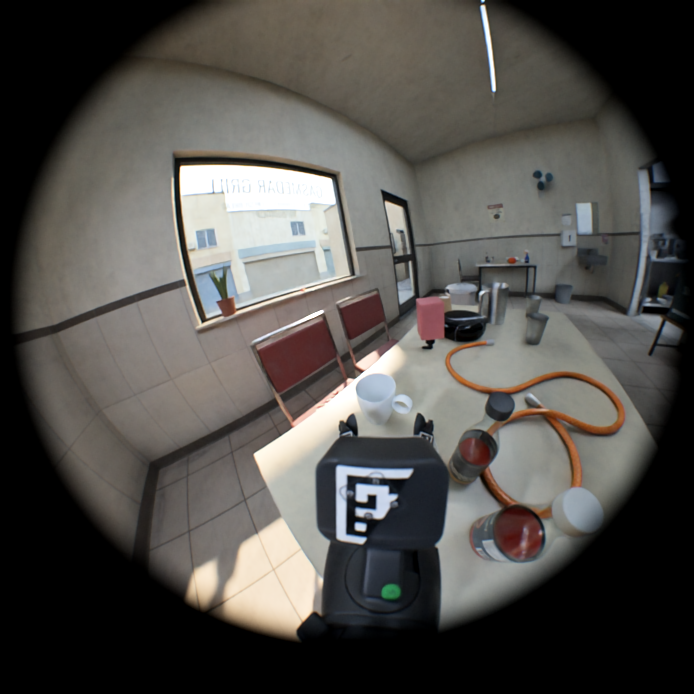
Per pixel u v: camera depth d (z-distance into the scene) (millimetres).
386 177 2145
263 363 558
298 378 641
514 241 2113
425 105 1225
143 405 479
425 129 1727
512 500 74
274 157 1015
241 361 1000
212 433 788
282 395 1233
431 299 475
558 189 1197
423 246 3221
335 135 1392
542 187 1375
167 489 332
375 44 478
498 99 807
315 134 1217
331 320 1584
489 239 2459
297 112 1022
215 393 849
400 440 57
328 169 1422
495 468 131
